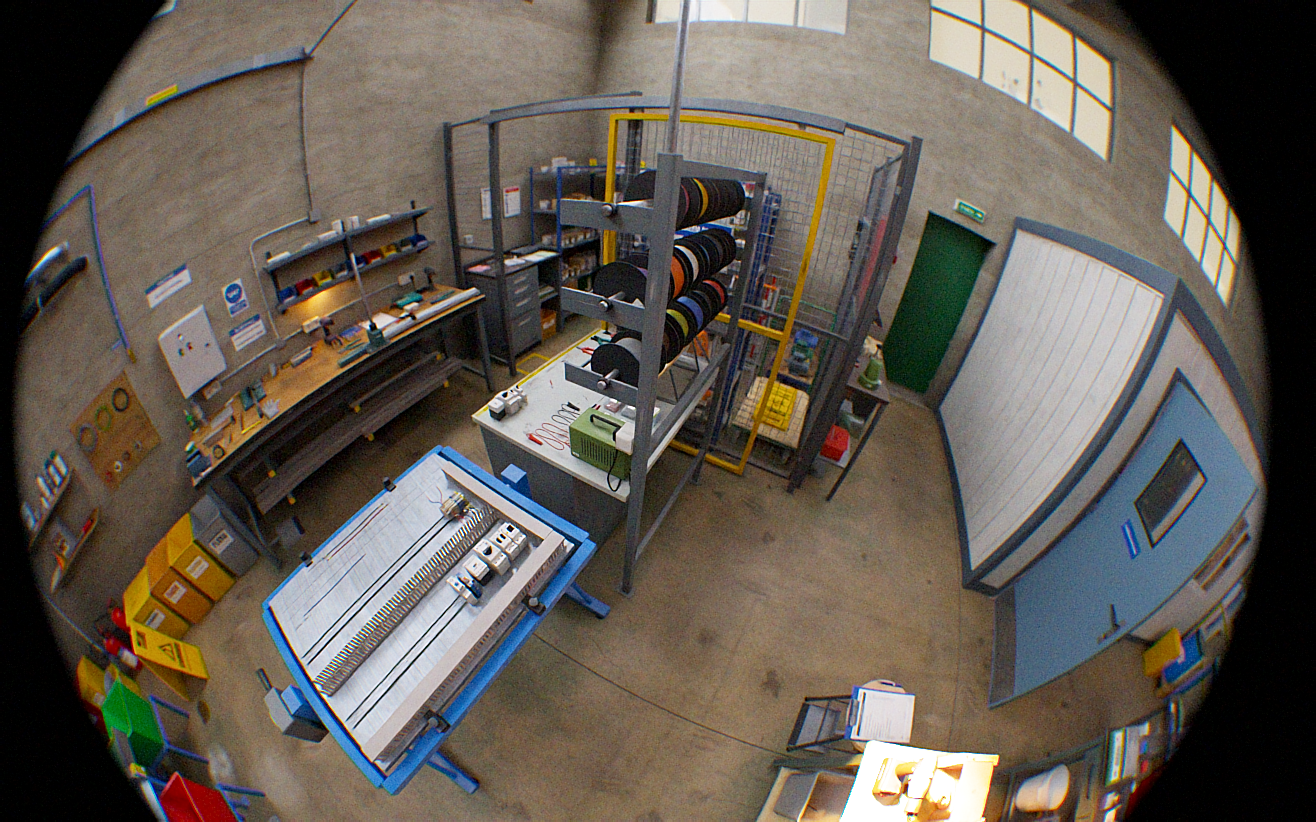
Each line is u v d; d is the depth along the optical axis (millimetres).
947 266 2813
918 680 1323
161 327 756
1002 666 1143
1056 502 1125
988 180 1898
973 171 1949
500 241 2482
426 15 1254
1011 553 1448
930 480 2581
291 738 735
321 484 2059
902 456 2806
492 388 3050
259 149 932
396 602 802
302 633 645
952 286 2886
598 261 4302
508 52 2073
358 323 2156
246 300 1321
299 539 1676
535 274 3207
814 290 3557
